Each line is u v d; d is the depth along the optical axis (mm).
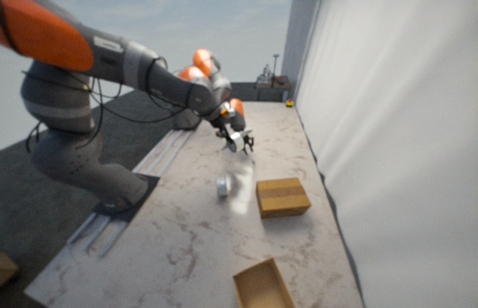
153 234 582
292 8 3362
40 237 1395
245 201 674
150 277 470
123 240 569
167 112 3731
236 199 686
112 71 322
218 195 710
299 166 818
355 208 477
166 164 894
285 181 612
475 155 213
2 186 2027
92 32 276
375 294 360
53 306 422
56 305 424
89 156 474
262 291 423
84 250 547
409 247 303
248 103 1610
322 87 821
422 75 298
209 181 783
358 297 396
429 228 268
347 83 582
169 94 384
